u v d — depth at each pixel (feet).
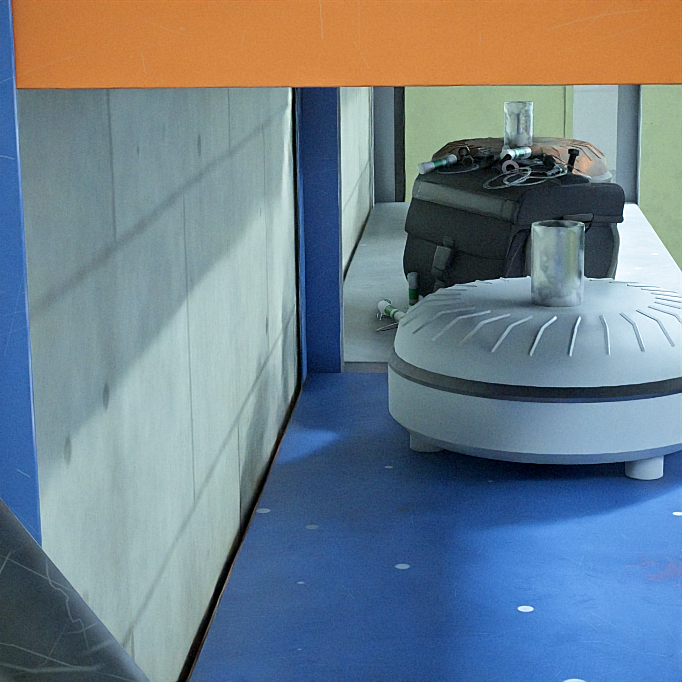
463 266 6.337
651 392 4.358
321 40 1.596
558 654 3.384
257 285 4.554
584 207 6.183
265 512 4.277
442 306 4.682
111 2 1.603
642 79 1.582
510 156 6.415
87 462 2.538
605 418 4.340
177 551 3.323
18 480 1.709
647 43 1.575
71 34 1.612
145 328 2.987
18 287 1.664
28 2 1.608
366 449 4.813
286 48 1.600
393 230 8.670
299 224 5.497
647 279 7.275
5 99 1.623
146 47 1.610
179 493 3.343
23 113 2.168
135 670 0.994
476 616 3.585
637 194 9.491
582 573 3.826
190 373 3.469
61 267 2.372
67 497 2.412
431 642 3.452
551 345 4.364
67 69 1.620
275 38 1.599
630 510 4.255
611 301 4.744
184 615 3.407
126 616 2.831
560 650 3.404
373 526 4.161
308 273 5.651
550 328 4.403
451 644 3.441
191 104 3.469
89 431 2.550
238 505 4.196
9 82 1.619
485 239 6.208
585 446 4.351
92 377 2.569
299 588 3.757
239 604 3.669
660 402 4.380
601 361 4.336
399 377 4.639
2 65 1.616
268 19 1.595
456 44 1.588
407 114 13.314
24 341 1.676
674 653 3.382
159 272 3.119
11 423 1.696
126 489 2.827
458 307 4.650
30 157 2.203
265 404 4.742
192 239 3.488
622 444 4.365
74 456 2.454
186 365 3.420
